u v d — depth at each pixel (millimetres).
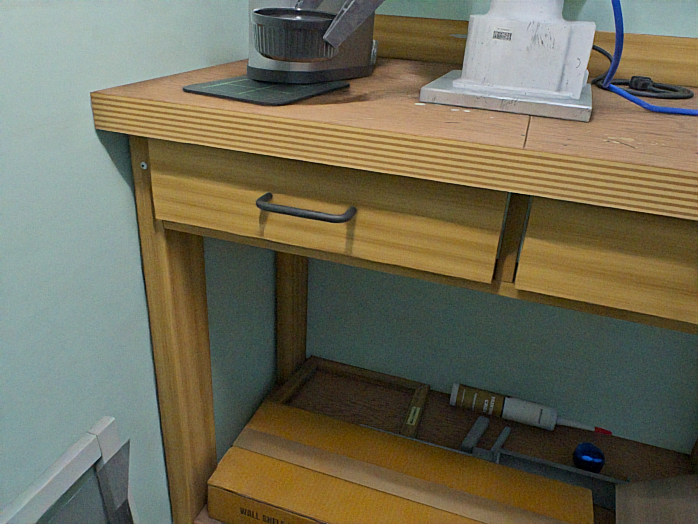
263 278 1147
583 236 525
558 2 623
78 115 599
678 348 1072
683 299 519
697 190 453
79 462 679
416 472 955
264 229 636
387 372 1316
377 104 623
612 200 477
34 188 563
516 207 552
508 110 618
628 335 1093
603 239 520
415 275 617
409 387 1262
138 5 654
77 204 622
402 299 1224
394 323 1255
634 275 524
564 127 568
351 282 1248
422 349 1259
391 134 516
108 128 615
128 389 778
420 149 513
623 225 510
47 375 628
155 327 780
